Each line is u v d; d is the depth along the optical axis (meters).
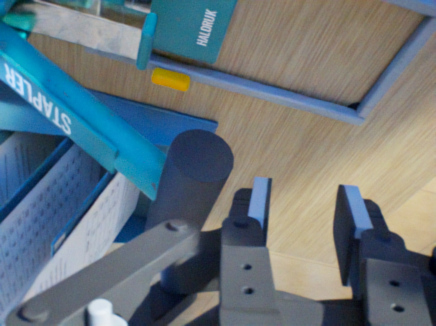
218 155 0.266
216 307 0.101
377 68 0.461
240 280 0.099
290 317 0.097
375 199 0.641
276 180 0.626
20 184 0.561
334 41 0.440
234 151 0.585
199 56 0.447
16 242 0.478
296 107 0.490
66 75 0.321
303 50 0.452
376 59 0.453
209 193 0.263
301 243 0.759
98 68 0.495
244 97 0.509
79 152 0.524
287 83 0.488
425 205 1.938
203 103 0.522
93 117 0.303
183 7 0.406
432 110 0.499
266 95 0.480
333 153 0.571
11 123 0.464
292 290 2.759
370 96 0.474
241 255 0.109
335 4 0.409
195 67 0.471
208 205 0.278
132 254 0.117
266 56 0.462
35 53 0.323
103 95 0.519
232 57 0.467
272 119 0.533
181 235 0.127
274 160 0.592
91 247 0.551
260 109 0.522
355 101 0.499
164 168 0.269
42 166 0.452
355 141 0.550
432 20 0.396
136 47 0.381
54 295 0.101
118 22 0.364
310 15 0.421
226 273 0.102
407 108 0.500
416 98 0.488
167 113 0.531
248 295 0.095
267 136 0.557
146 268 0.113
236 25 0.436
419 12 0.389
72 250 0.471
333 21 0.423
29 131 0.465
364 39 0.436
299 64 0.466
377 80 0.473
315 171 0.603
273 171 0.611
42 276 0.412
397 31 0.426
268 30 0.437
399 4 0.385
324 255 0.784
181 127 0.524
